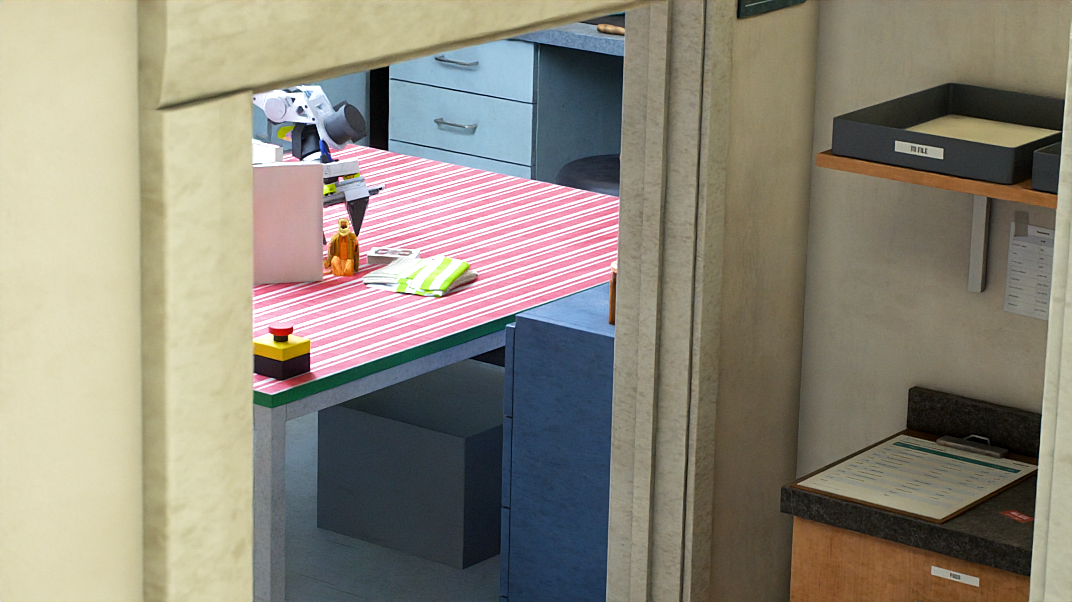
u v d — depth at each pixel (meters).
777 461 4.583
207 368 1.150
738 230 4.378
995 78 4.299
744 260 4.405
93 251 1.111
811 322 4.562
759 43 4.331
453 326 5.303
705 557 4.441
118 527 1.149
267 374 5.001
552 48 7.466
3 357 1.085
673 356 4.349
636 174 4.322
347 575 5.721
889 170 4.052
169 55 1.104
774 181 4.431
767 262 4.457
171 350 1.133
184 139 1.117
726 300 4.386
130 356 1.137
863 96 4.430
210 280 1.143
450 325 5.309
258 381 4.977
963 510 4.134
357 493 5.879
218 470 1.166
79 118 1.093
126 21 1.103
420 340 5.218
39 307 1.094
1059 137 4.038
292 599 5.600
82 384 1.119
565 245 5.841
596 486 4.968
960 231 4.382
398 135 7.714
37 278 1.091
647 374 4.367
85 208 1.104
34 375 1.099
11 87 1.064
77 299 1.109
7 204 1.073
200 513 1.162
